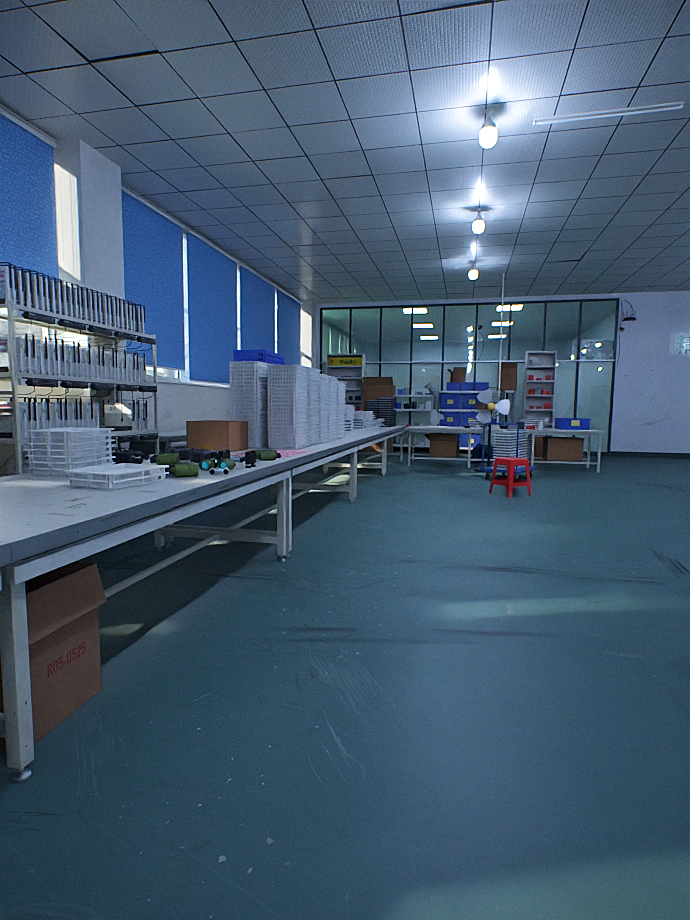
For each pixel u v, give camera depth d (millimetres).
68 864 1264
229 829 1373
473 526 4915
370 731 1794
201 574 3442
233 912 1148
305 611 2838
